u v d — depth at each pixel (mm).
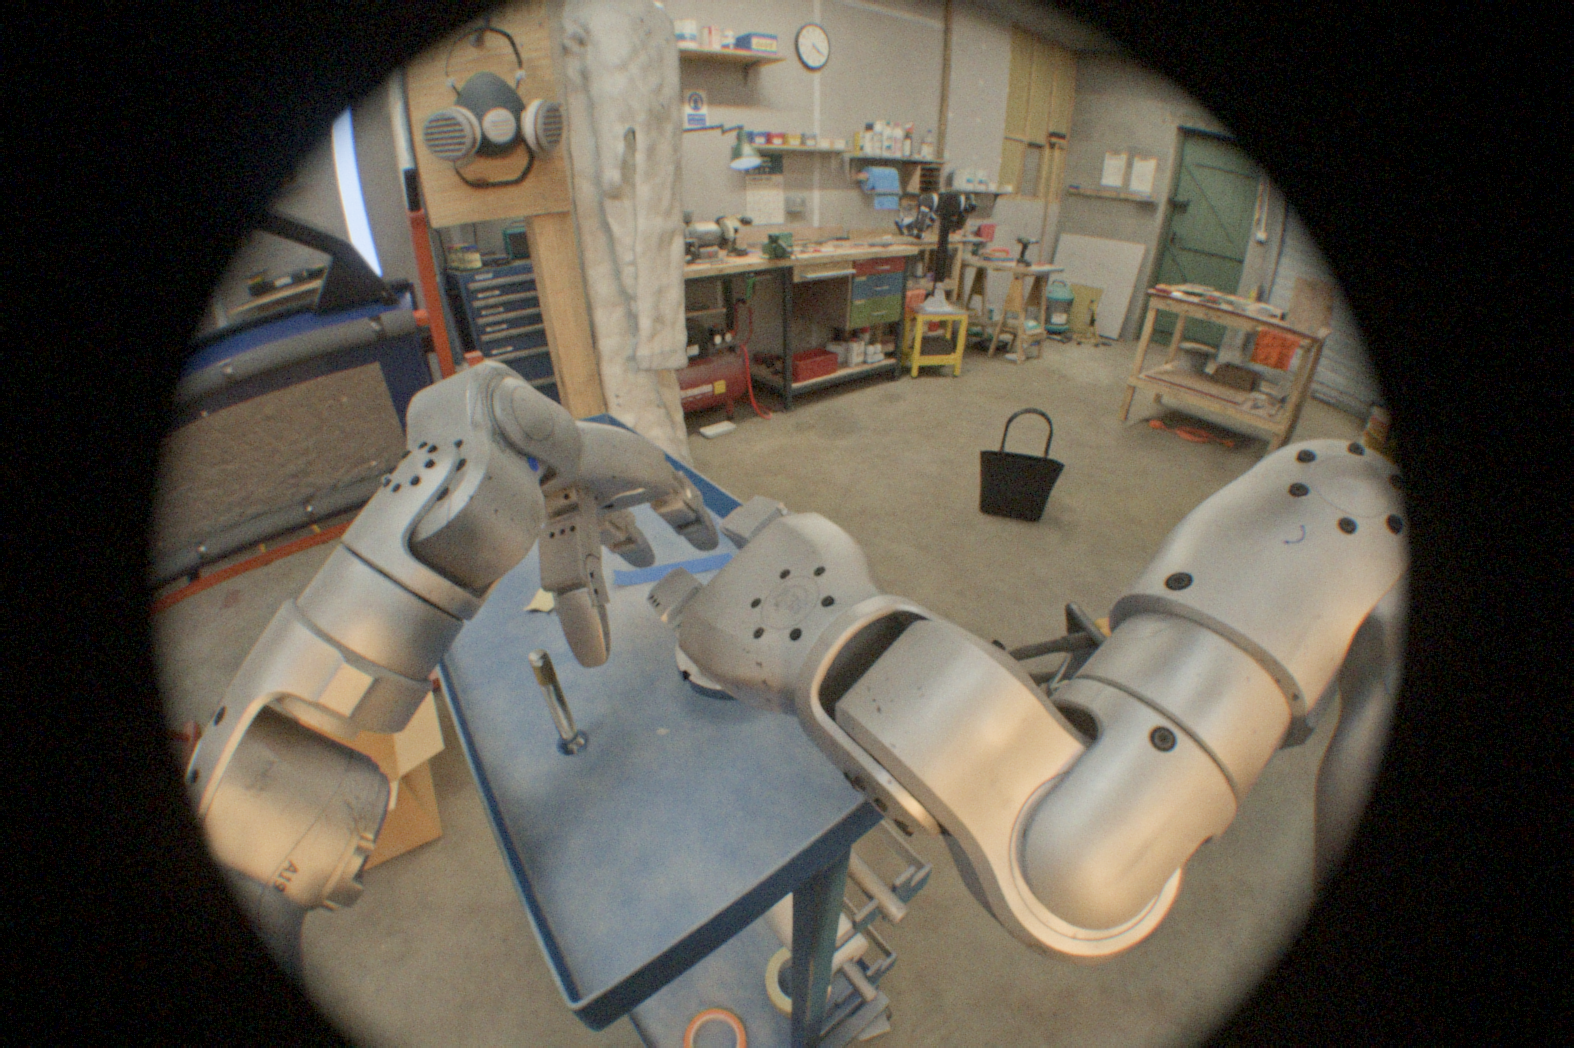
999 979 1003
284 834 159
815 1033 604
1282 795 1267
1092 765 133
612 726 398
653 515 644
